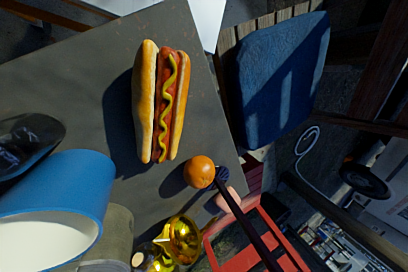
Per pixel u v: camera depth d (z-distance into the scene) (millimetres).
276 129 479
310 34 352
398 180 2249
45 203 96
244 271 642
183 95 149
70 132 153
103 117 161
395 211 2549
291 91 424
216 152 272
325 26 364
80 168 135
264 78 351
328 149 2228
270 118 436
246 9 705
